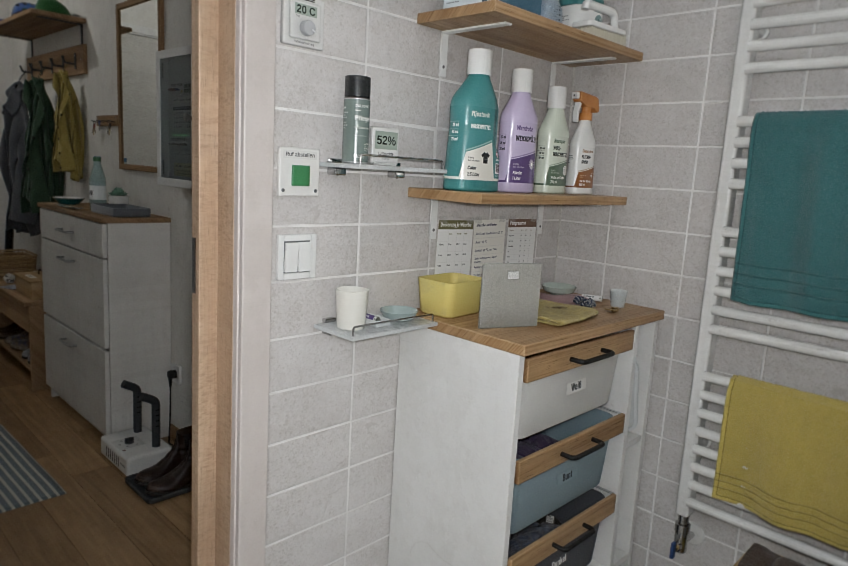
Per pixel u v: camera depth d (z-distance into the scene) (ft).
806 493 4.175
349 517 4.472
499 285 4.093
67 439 9.056
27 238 13.796
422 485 4.487
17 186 12.297
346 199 4.023
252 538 3.858
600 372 4.669
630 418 5.188
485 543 4.113
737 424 4.454
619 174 5.325
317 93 3.753
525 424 4.099
